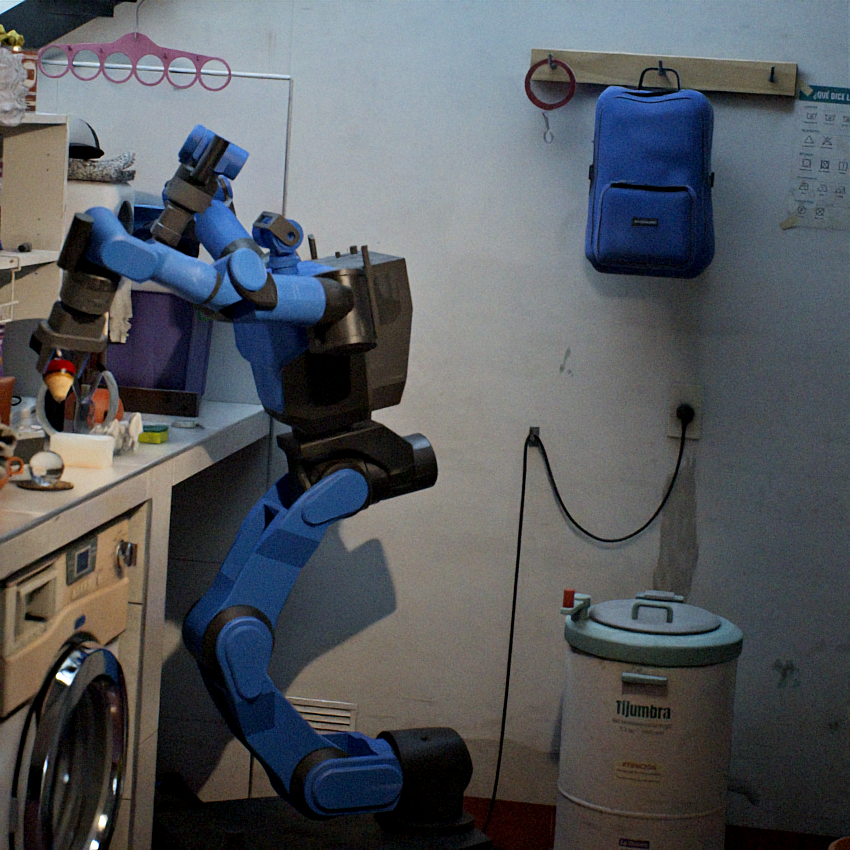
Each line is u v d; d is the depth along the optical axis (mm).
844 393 4738
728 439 4781
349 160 4862
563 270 4809
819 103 4704
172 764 5015
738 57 4724
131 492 3933
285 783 4340
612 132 4631
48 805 3564
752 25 4715
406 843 4390
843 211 4711
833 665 4780
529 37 4786
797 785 4809
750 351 4761
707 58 4716
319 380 4220
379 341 4284
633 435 4811
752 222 4742
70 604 3728
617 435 4816
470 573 4884
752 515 4784
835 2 4686
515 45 4792
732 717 4526
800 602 4782
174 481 4201
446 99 4822
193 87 4903
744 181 4739
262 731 4307
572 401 4825
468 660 4898
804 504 4766
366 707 4939
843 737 4788
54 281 4669
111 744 3910
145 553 4069
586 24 4766
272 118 4882
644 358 4796
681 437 4767
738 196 4743
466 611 4891
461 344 4853
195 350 4767
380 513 4905
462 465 4871
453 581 4891
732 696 4509
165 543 4172
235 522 4956
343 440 4308
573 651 4506
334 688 4947
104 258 3691
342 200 4871
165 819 4377
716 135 4741
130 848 4112
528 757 4891
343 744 4533
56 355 4312
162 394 4677
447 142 4828
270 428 4927
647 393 4800
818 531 4766
